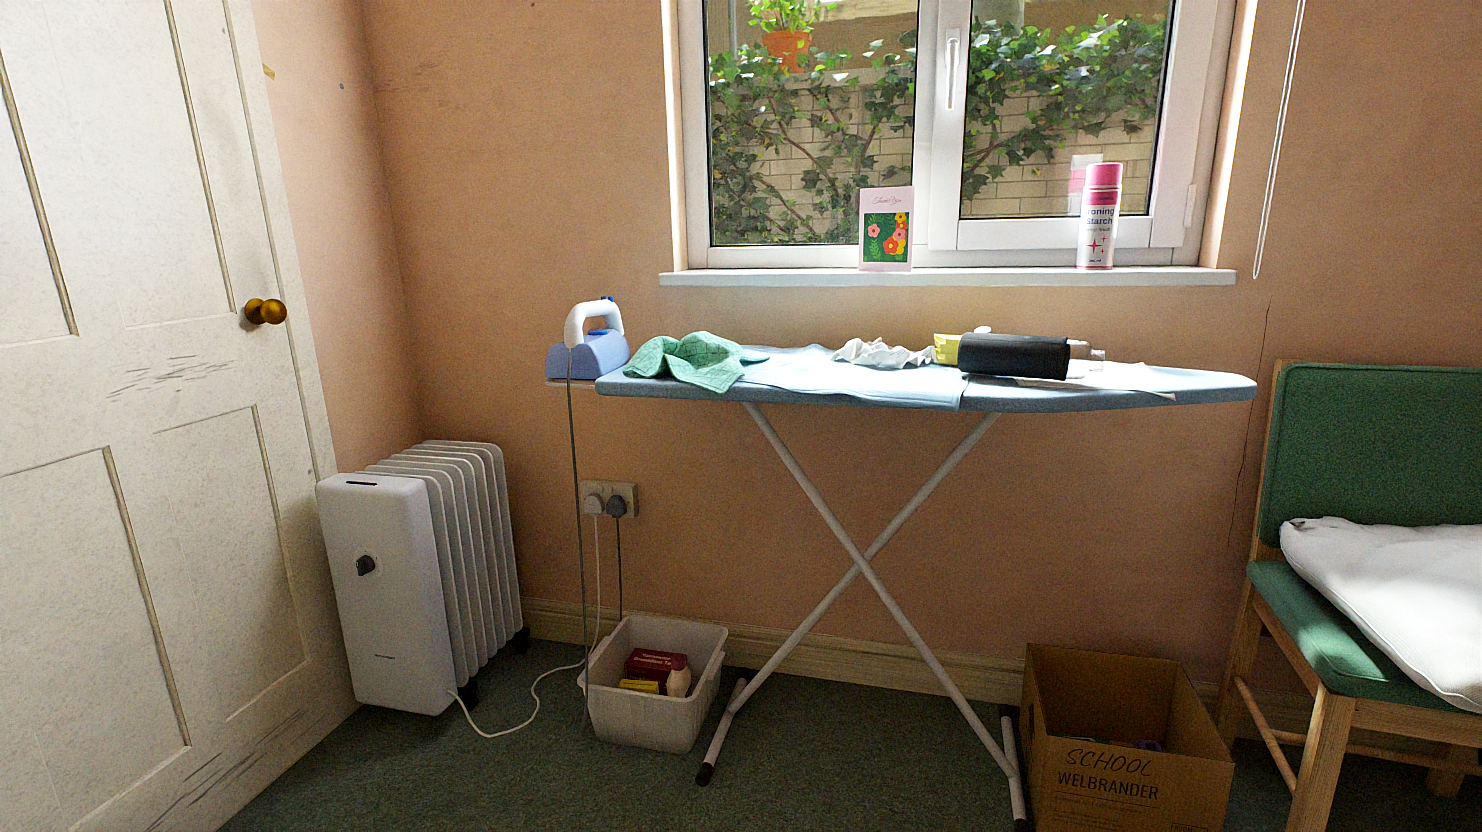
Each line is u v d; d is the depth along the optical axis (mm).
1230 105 1331
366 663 1603
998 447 1559
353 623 1580
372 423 1768
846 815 1399
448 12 1619
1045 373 1160
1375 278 1301
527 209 1698
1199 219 1429
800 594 1783
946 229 1536
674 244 1637
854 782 1480
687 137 1649
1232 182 1319
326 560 1628
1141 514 1519
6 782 1068
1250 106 1281
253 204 1412
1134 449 1488
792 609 1801
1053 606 1623
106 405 1175
